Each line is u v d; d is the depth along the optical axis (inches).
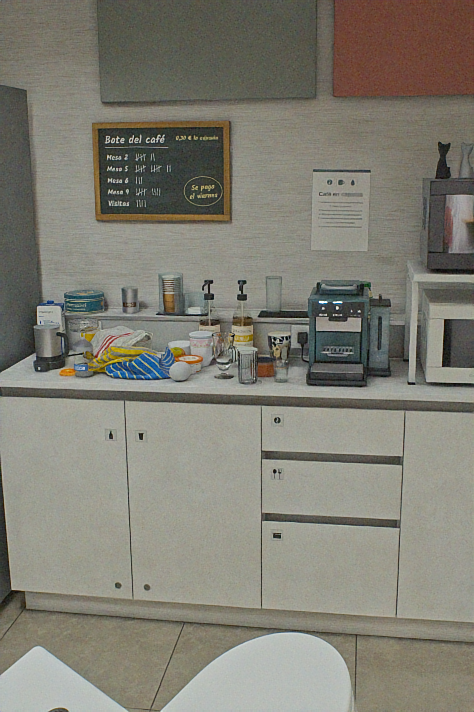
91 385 105.34
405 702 96.18
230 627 112.51
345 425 102.21
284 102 117.43
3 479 111.29
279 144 118.87
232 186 121.28
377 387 102.11
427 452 101.40
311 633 110.84
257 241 122.56
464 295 106.58
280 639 71.54
